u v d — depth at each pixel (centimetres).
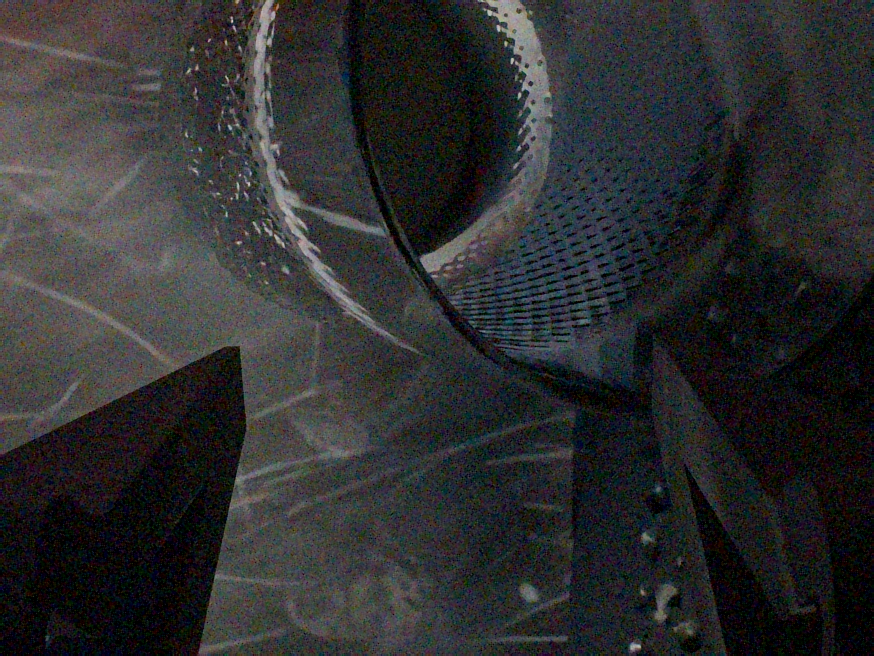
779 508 17.3
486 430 36.6
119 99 34.0
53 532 16.6
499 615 36.6
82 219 33.6
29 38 33.4
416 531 35.9
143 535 19.3
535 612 36.9
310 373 35.2
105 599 18.1
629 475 34.3
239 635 34.5
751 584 20.4
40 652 16.3
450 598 36.2
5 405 33.0
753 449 18.9
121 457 19.6
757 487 18.1
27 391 33.1
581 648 35.0
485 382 36.6
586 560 34.8
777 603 17.5
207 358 22.9
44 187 33.4
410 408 36.0
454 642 36.2
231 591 34.4
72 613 17.1
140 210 34.0
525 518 36.8
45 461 19.5
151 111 34.2
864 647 15.4
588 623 34.8
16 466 19.4
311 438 35.2
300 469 35.1
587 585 34.8
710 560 20.6
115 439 20.1
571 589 35.2
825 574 15.8
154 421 20.7
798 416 19.7
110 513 18.2
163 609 20.7
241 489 34.6
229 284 34.6
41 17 33.5
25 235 33.2
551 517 37.1
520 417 36.9
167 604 20.7
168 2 34.4
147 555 19.4
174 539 21.3
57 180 33.5
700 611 21.0
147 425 20.5
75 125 33.6
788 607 17.1
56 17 33.6
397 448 35.8
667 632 33.5
